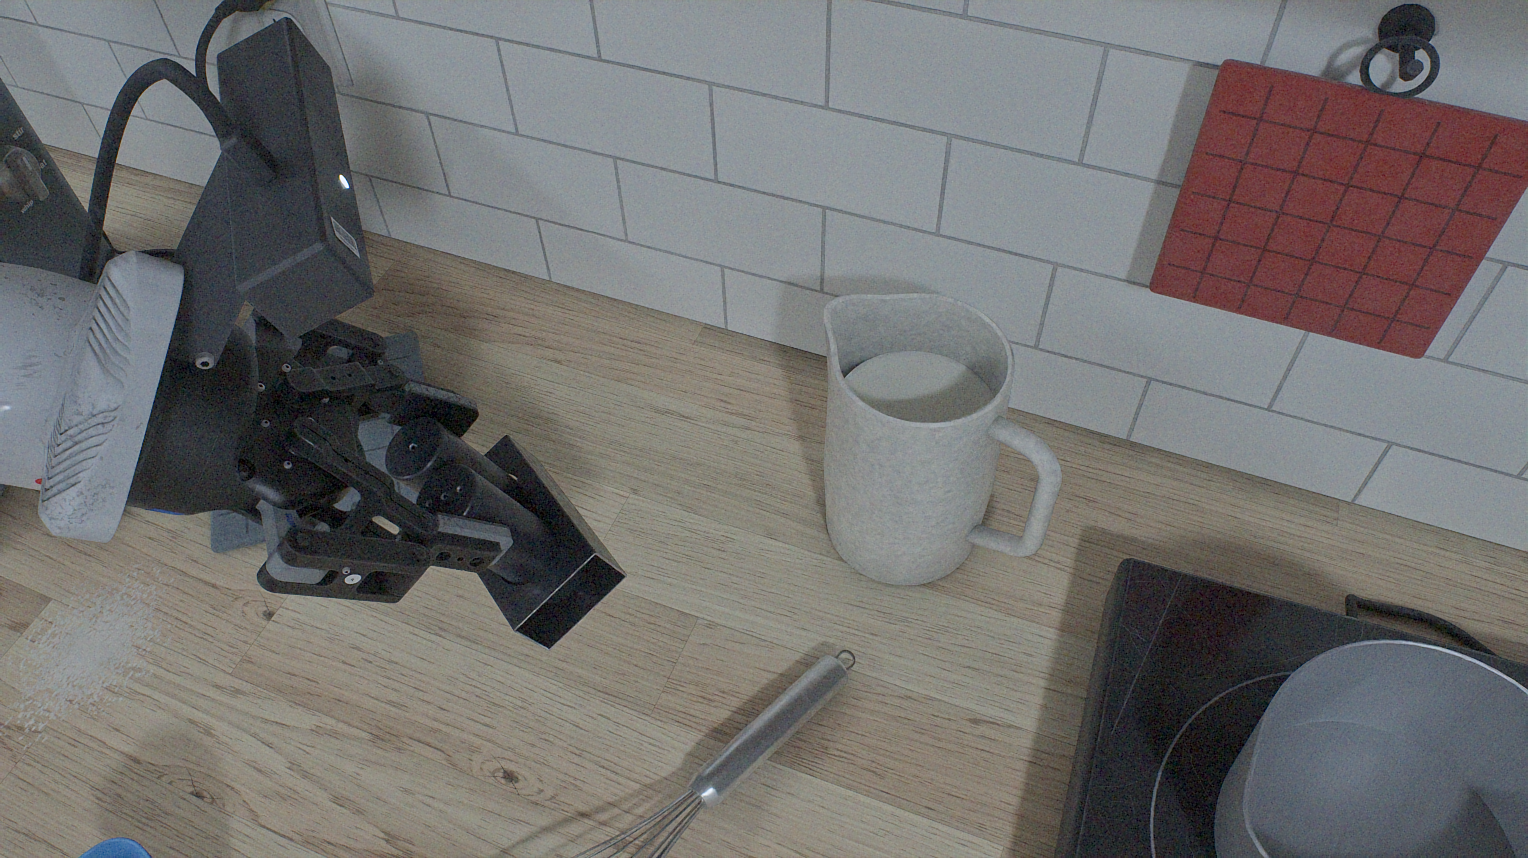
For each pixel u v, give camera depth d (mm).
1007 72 600
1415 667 529
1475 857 528
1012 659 671
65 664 678
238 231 325
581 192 795
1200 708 587
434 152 822
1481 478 679
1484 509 697
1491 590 693
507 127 774
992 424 598
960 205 678
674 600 701
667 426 790
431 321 860
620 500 750
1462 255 545
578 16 680
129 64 880
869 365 670
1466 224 532
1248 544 719
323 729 650
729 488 755
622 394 809
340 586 420
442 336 849
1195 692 593
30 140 764
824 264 758
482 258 895
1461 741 543
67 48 895
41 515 331
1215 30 540
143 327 339
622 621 693
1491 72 504
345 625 694
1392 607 680
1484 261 574
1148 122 590
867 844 603
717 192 746
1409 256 556
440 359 834
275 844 608
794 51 641
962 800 618
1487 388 630
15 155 730
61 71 921
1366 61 497
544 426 792
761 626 689
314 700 662
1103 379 739
